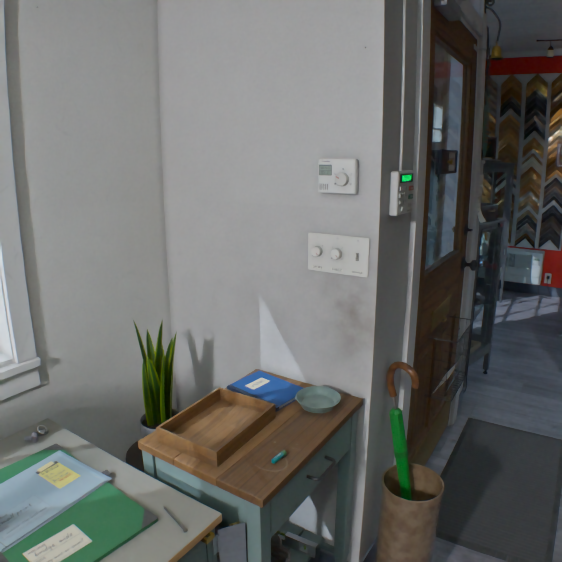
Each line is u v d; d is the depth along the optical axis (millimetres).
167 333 1861
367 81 1248
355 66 1257
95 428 1608
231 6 1434
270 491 1023
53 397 1454
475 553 1742
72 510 984
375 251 1334
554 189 4942
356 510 1547
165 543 915
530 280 5116
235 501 1064
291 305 1530
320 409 1335
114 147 1542
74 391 1520
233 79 1484
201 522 977
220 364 1763
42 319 1396
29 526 919
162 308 1822
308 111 1362
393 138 1332
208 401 1370
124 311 1665
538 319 4437
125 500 1026
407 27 1338
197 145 1619
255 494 1013
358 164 1310
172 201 1736
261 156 1483
